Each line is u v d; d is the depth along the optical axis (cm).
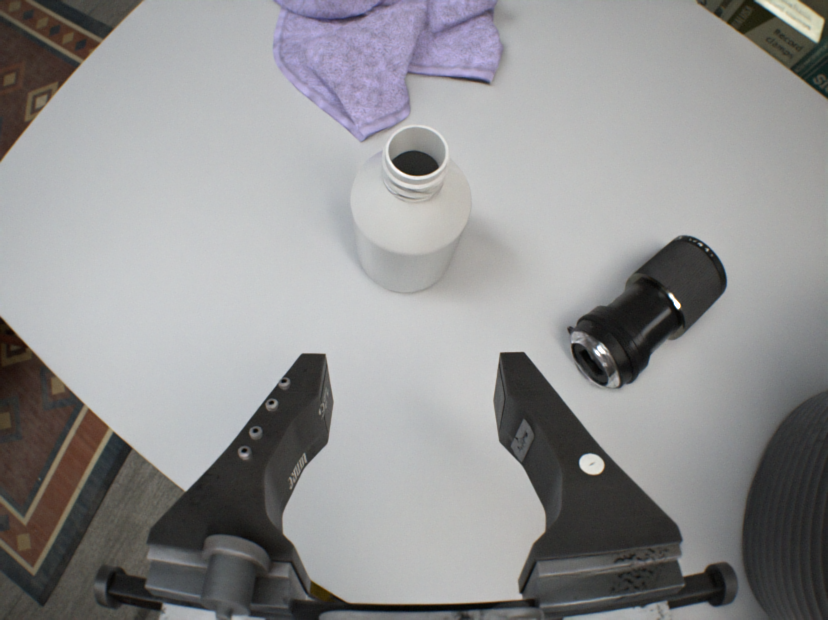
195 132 44.1
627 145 46.4
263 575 11.3
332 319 41.2
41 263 40.5
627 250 44.1
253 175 43.4
